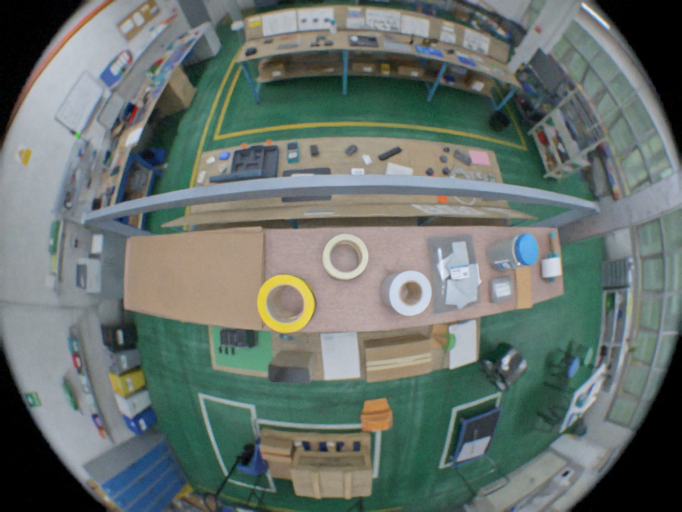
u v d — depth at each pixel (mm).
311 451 1574
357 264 562
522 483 958
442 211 1138
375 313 546
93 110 1067
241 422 1803
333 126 2399
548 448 1382
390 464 1694
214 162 1455
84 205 1241
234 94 2542
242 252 536
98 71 840
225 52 2812
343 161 1443
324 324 541
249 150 1418
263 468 1502
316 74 2372
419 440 1760
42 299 577
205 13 2454
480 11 2828
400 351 1018
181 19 1878
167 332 1974
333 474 1253
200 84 2639
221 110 2489
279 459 1472
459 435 1743
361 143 1470
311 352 1161
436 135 2394
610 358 1327
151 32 1290
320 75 2382
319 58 2446
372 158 1448
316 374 1154
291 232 582
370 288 557
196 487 1427
